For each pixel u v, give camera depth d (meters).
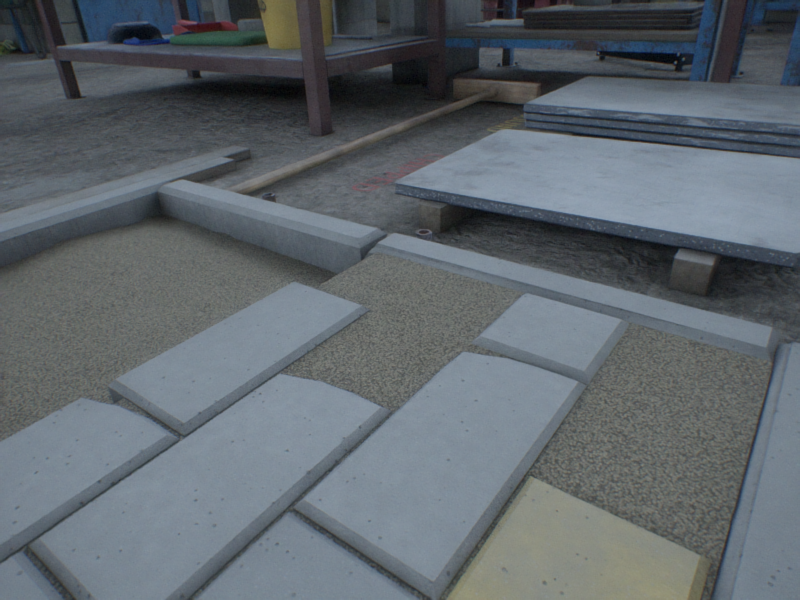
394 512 0.309
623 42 1.753
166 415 0.390
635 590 0.265
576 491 0.324
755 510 0.301
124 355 0.544
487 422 0.369
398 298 0.531
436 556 0.285
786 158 0.997
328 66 1.514
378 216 1.010
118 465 0.349
